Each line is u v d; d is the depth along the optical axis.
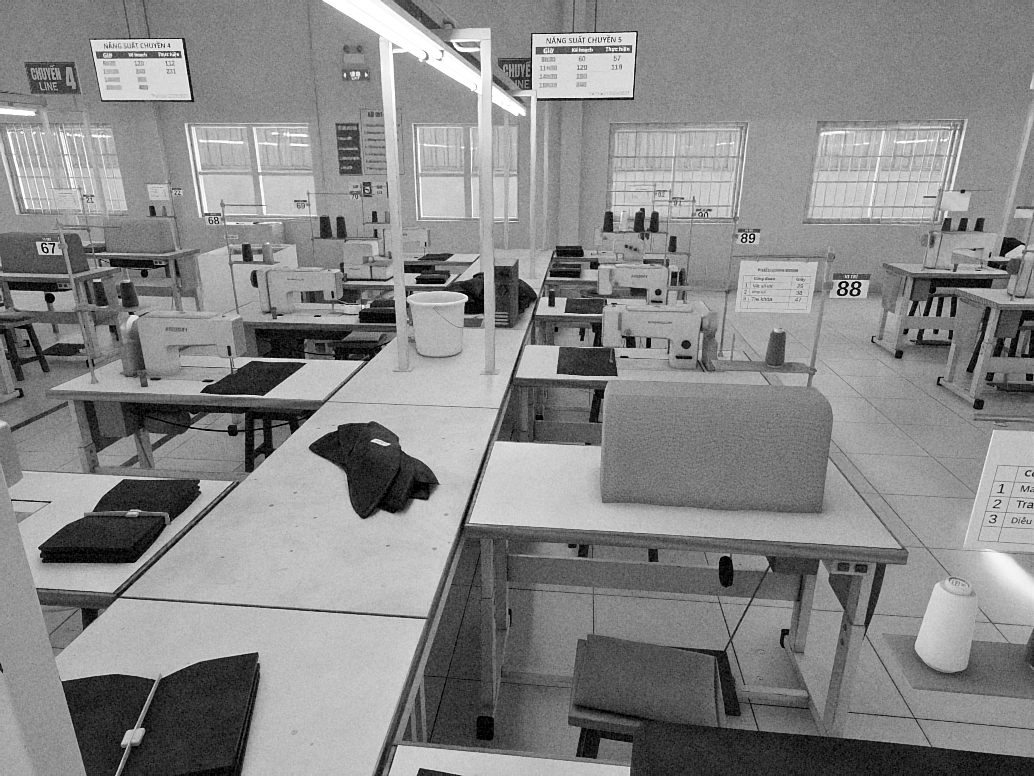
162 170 8.861
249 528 1.712
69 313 5.782
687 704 1.496
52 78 6.721
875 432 4.182
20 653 0.456
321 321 3.855
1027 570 2.798
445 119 8.377
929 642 0.791
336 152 8.655
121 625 1.361
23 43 8.636
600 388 2.848
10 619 0.446
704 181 8.342
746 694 2.092
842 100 7.837
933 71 7.646
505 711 2.078
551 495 1.878
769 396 1.769
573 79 6.067
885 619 2.497
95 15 8.427
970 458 3.828
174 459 3.799
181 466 3.713
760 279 1.869
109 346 6.042
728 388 1.833
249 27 8.274
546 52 6.018
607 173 8.447
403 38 2.310
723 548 1.668
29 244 5.330
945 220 5.397
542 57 6.035
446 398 2.631
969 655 0.821
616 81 6.034
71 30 8.518
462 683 2.188
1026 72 7.557
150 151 8.795
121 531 1.619
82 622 2.343
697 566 2.208
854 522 1.744
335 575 1.520
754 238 2.997
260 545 1.637
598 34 5.926
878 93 7.775
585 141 8.284
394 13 1.908
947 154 8.013
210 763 0.991
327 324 3.794
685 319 2.934
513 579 2.296
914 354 5.827
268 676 1.227
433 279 4.995
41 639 0.473
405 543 1.645
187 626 1.357
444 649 2.337
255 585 1.485
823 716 1.962
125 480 1.872
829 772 0.692
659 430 1.780
